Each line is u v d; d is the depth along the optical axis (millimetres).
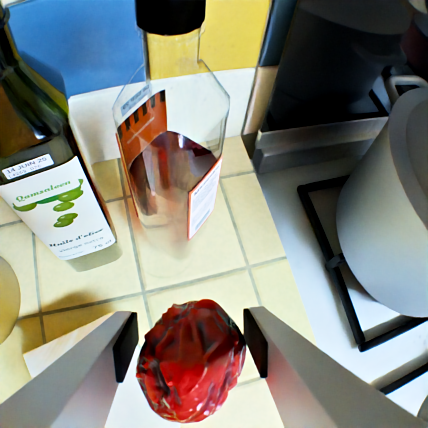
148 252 343
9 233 338
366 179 301
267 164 426
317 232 398
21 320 300
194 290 330
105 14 221
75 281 323
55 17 208
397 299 307
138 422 234
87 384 60
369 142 444
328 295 381
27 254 330
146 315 316
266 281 340
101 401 68
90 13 216
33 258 329
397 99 281
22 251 331
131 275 331
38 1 190
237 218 368
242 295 332
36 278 320
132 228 353
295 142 418
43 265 327
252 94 353
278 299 332
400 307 315
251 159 455
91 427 58
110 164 385
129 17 231
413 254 251
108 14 222
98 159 376
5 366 277
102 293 321
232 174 392
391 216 262
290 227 415
